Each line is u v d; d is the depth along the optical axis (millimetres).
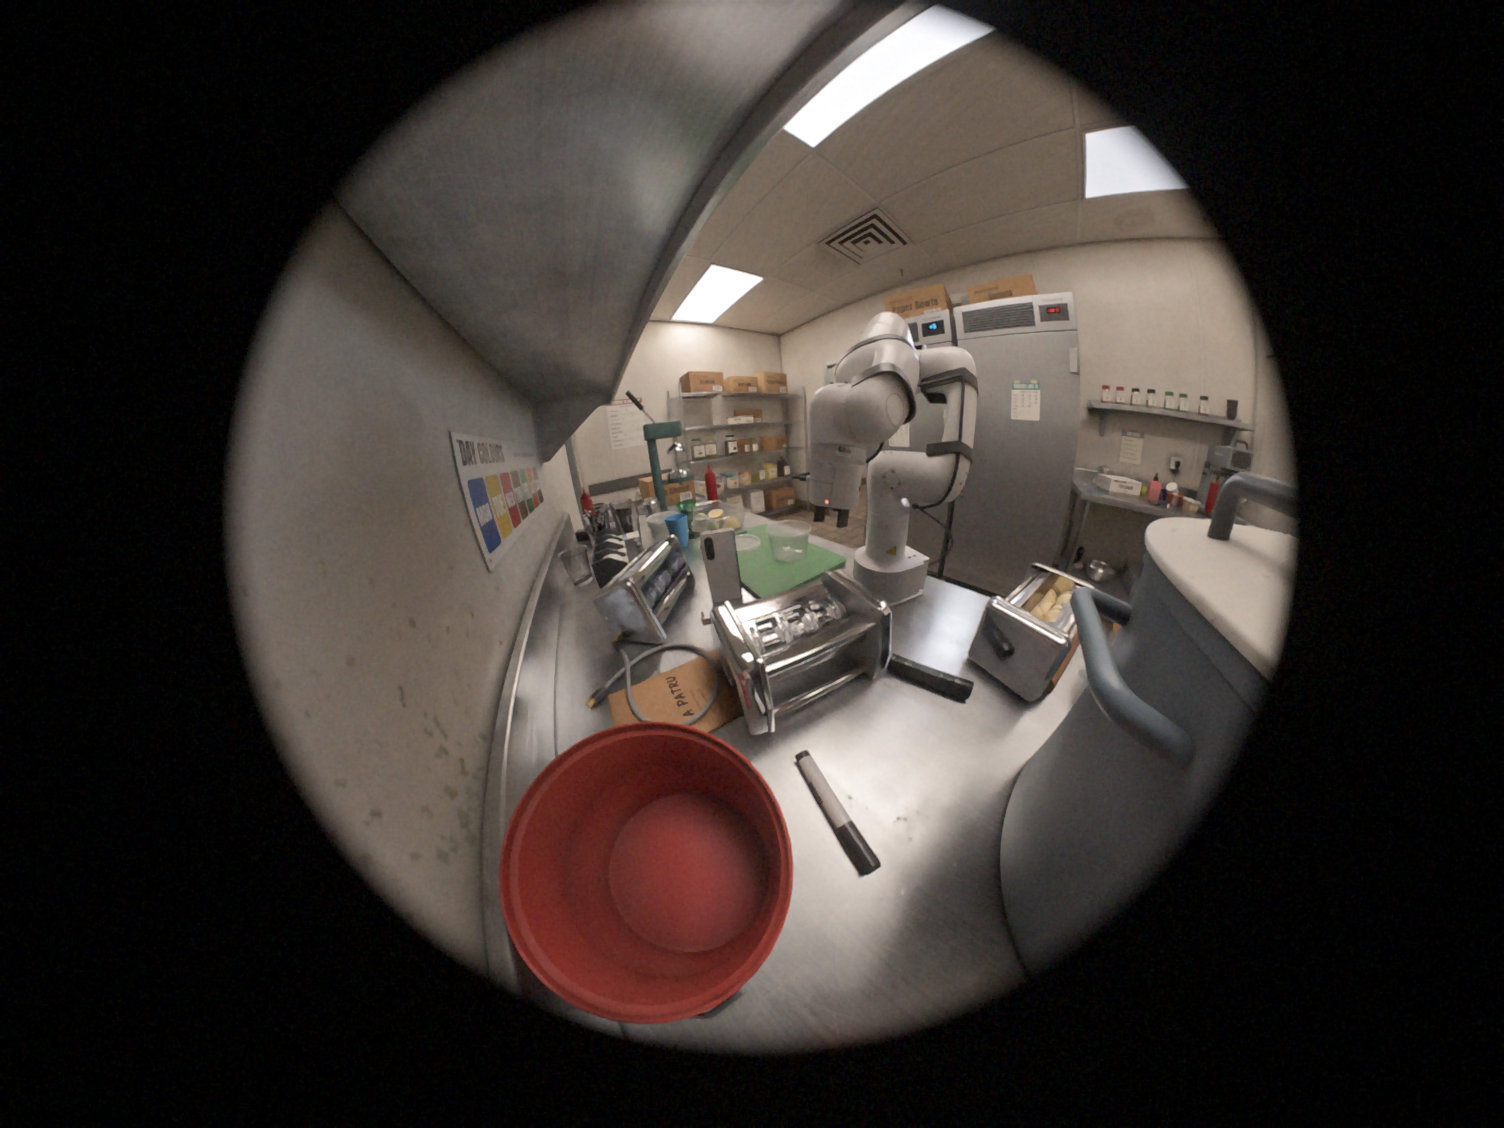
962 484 331
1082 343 933
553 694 281
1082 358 974
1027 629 210
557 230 127
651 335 2581
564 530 824
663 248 200
